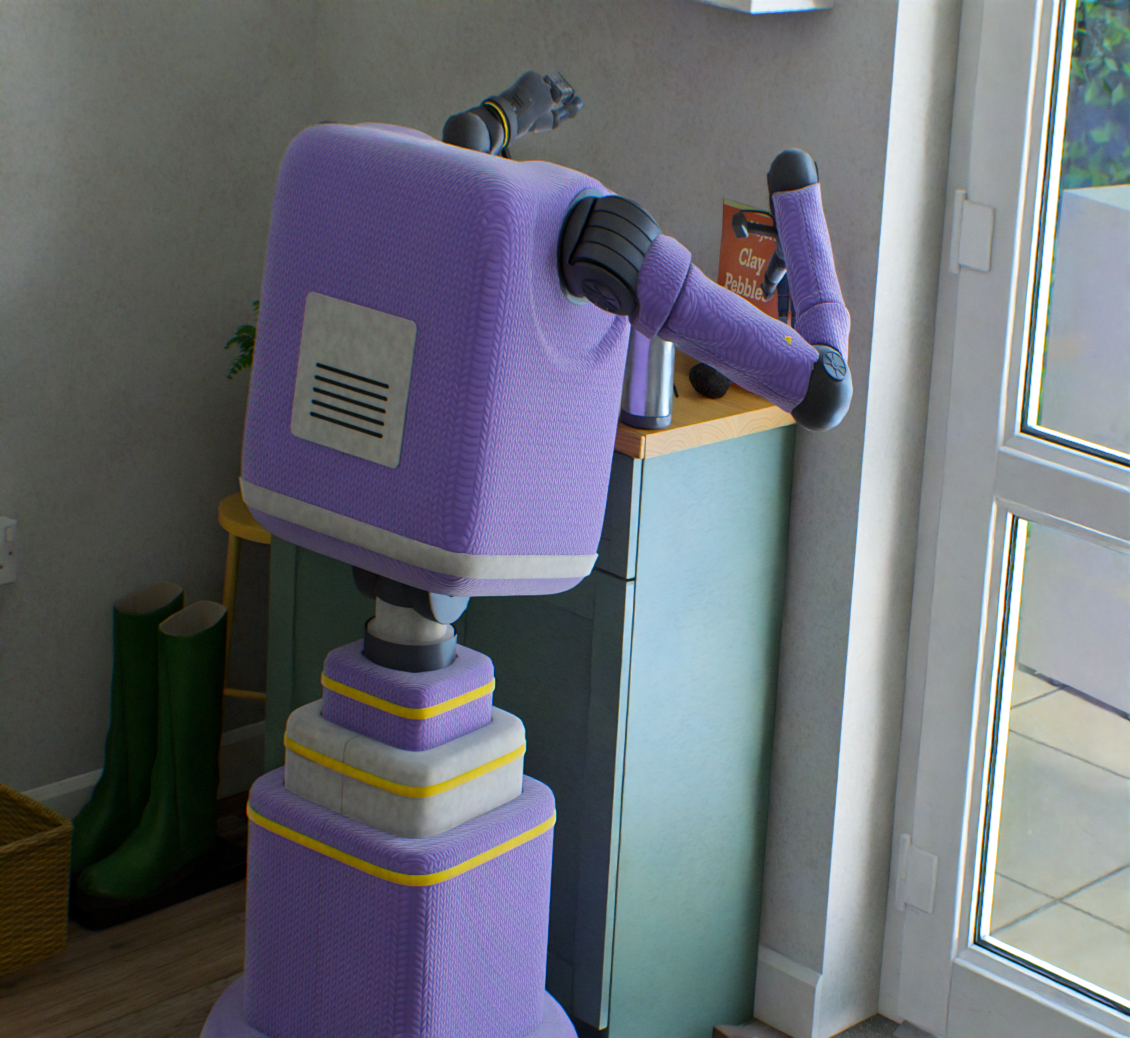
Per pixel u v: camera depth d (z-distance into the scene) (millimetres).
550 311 3675
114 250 4756
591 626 4186
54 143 4619
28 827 4581
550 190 3647
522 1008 3965
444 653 3841
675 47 4450
